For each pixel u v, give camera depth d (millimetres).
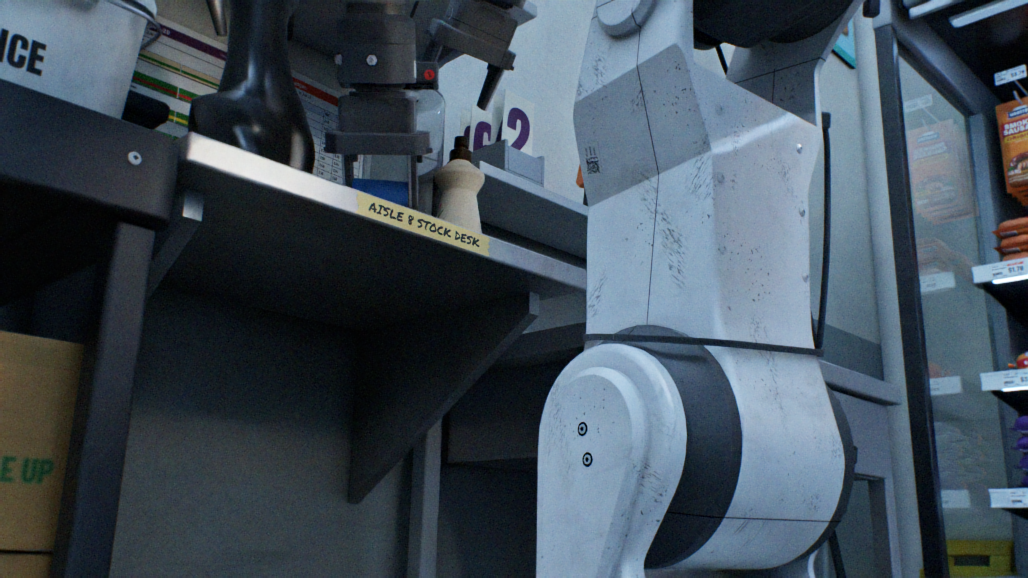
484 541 1604
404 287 1221
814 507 550
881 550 1613
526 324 1236
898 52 2219
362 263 1120
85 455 686
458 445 1469
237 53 1003
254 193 901
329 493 1390
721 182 559
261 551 1293
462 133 1657
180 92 1320
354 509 1418
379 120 1027
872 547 2725
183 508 1222
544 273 1162
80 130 710
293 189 905
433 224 1034
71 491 684
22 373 713
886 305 3048
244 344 1328
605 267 612
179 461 1229
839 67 3174
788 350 558
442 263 1113
